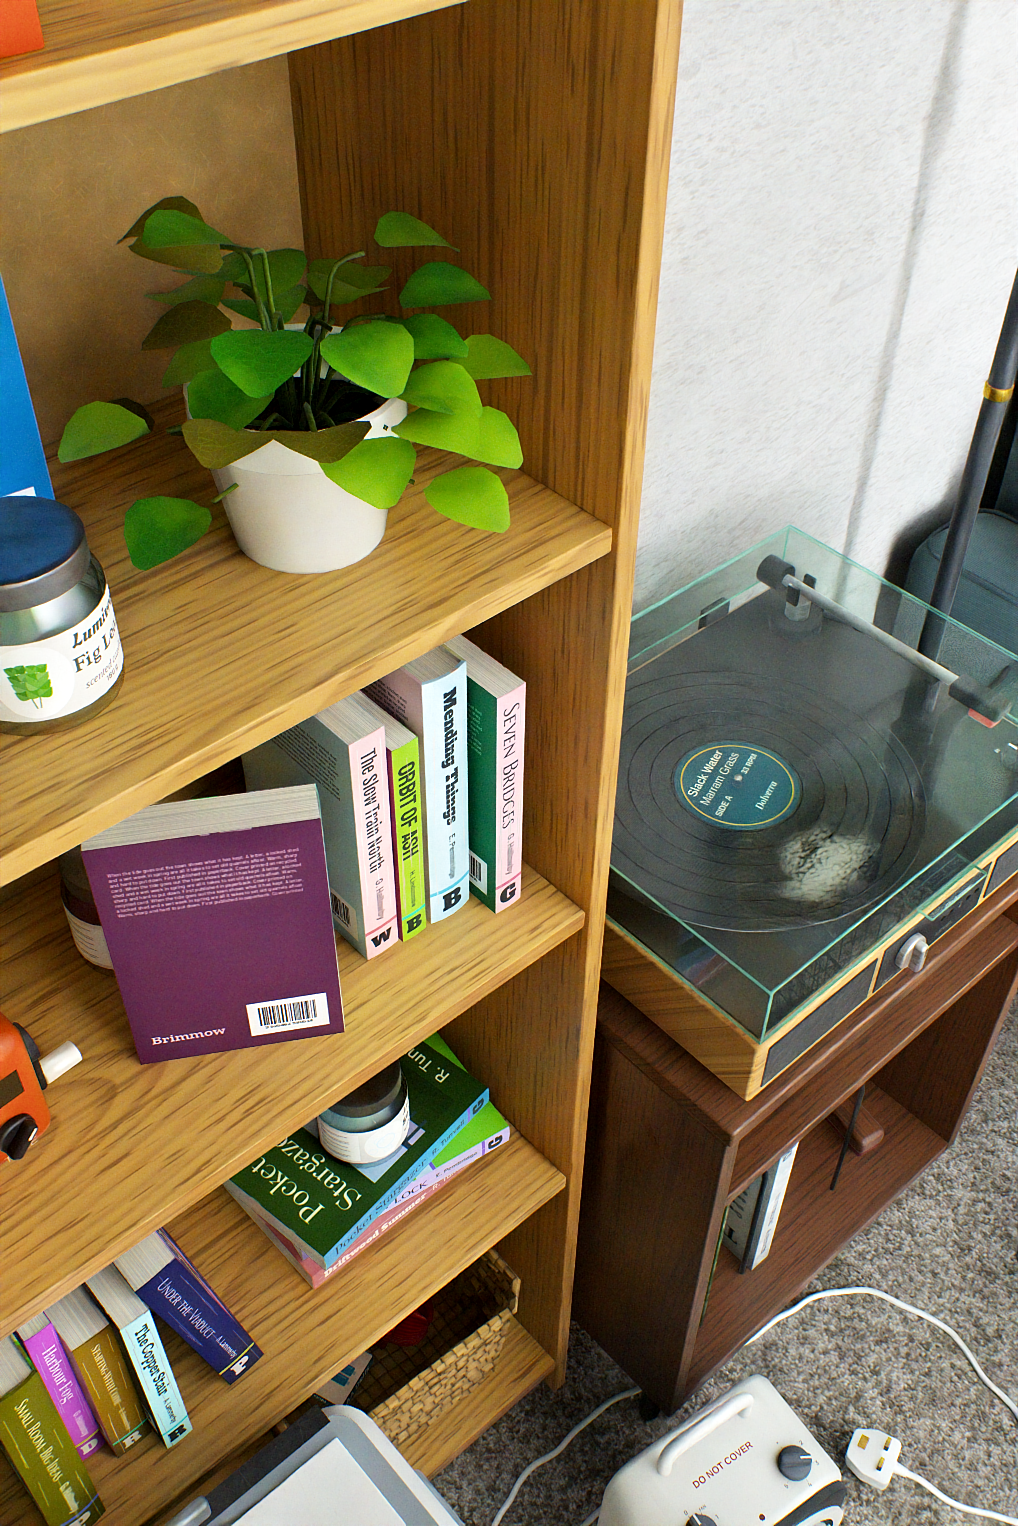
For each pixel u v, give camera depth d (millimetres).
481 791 958
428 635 746
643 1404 1542
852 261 1360
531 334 782
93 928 947
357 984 983
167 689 708
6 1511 1078
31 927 1014
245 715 696
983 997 1488
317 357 760
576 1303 1489
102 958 969
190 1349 1164
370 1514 1008
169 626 742
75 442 713
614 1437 1541
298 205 888
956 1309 1643
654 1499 1287
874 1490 1507
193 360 728
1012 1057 1880
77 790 660
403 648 738
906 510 1706
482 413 732
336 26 525
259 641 734
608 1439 1540
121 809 664
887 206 1351
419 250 821
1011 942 1386
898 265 1416
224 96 816
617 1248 1345
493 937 1012
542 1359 1523
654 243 697
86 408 722
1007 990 1457
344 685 723
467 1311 1541
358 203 843
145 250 705
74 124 767
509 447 725
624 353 734
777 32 1127
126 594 760
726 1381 1584
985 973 1372
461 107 740
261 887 846
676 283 1206
